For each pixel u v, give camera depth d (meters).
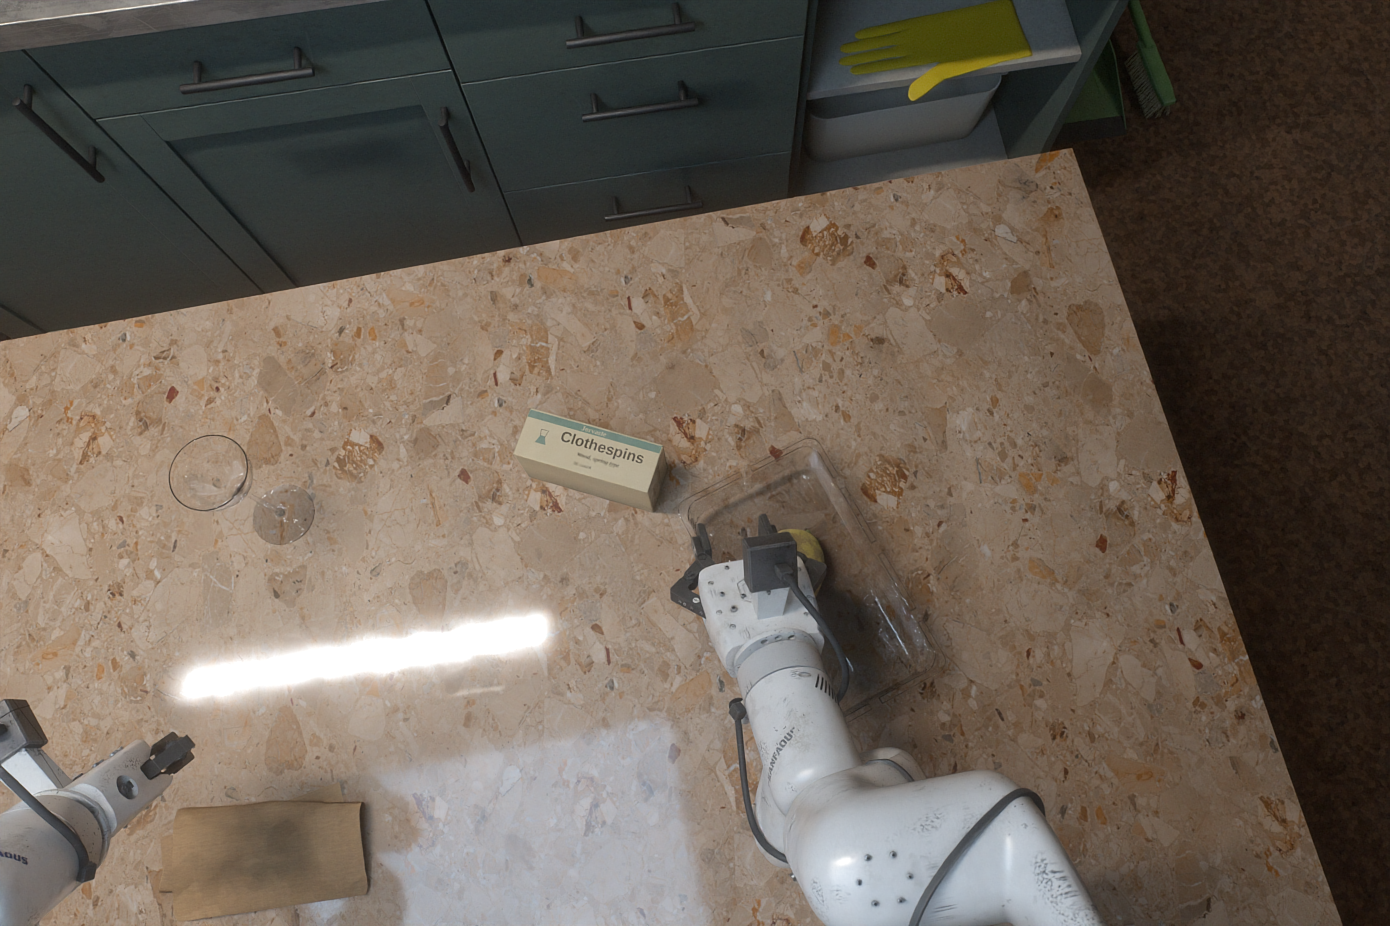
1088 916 0.481
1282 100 2.096
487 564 1.082
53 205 1.479
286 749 1.030
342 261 1.748
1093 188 2.046
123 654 1.062
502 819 1.006
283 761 1.027
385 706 1.041
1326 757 1.717
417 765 1.023
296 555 1.089
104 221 1.534
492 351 1.154
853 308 1.159
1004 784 0.558
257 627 1.068
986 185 1.202
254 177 1.486
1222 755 1.008
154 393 1.148
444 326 1.165
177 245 1.611
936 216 1.192
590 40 1.251
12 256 1.586
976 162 1.935
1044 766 1.009
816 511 1.090
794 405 1.127
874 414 1.121
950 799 0.550
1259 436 1.885
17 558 1.095
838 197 1.202
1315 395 1.906
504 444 1.121
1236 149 2.065
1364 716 1.735
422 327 1.165
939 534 1.080
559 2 1.236
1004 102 1.908
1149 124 2.087
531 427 1.036
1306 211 2.020
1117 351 1.137
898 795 0.559
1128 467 1.097
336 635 1.063
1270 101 2.096
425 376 1.147
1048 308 1.154
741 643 0.833
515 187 1.601
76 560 1.093
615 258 1.185
